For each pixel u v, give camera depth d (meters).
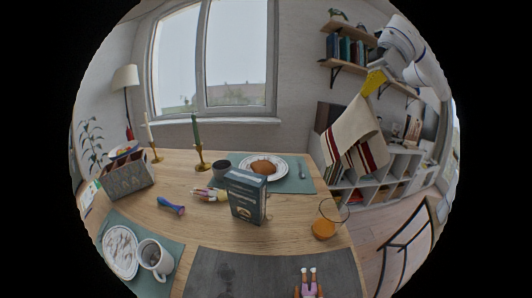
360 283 0.118
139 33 0.587
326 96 0.983
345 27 0.536
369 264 0.524
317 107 0.935
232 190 0.274
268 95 1.036
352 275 0.147
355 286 0.116
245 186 0.250
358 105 0.196
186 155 0.645
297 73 0.918
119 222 0.194
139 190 0.357
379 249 0.584
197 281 0.148
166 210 0.309
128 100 0.969
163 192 0.377
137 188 0.345
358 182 0.955
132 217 0.240
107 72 0.456
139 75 0.884
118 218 0.205
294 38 0.780
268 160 0.598
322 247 0.235
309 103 1.024
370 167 0.202
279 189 0.431
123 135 0.979
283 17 0.688
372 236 0.762
